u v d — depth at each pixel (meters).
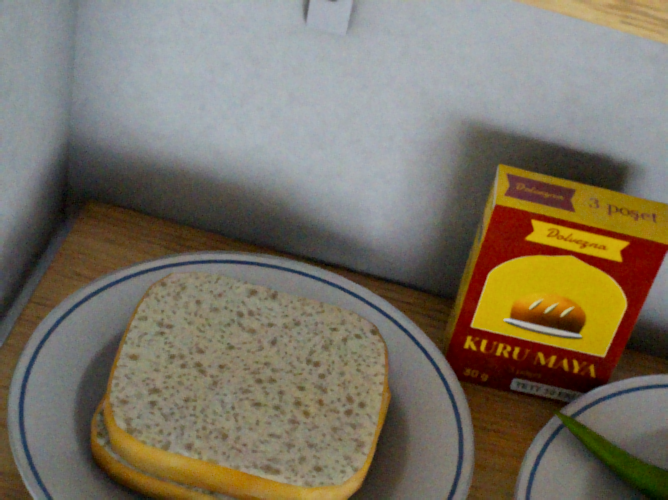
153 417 0.502
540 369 0.592
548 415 0.599
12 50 0.518
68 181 0.654
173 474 0.504
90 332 0.565
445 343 0.604
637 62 0.545
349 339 0.551
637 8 0.265
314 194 0.626
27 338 0.578
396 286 0.645
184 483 0.506
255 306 0.556
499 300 0.569
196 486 0.506
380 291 0.641
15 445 0.509
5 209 0.567
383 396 0.532
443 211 0.616
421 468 0.542
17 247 0.600
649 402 0.591
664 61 0.542
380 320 0.599
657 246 0.538
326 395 0.526
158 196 0.647
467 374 0.601
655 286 0.617
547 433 0.564
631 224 0.542
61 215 0.660
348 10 0.552
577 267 0.551
